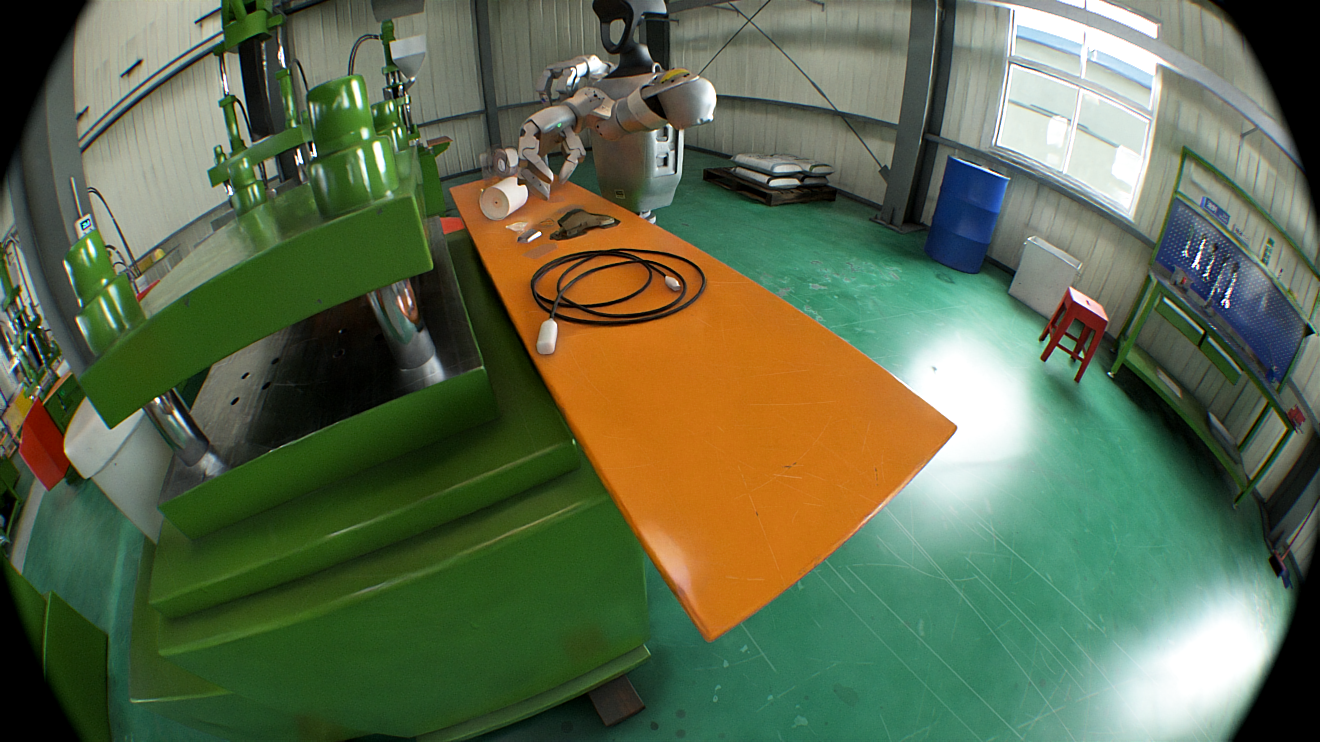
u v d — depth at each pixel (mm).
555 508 328
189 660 149
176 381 161
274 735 342
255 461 228
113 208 1729
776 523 209
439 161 5150
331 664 272
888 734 635
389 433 297
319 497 273
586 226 543
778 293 2239
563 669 610
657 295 399
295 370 318
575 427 266
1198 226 829
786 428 263
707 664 845
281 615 214
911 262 2719
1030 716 527
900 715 667
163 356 146
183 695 176
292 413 270
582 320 360
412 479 298
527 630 427
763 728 705
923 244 3078
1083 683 516
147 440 300
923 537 1065
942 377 1664
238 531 229
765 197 3847
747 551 197
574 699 772
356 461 290
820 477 231
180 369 161
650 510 218
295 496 267
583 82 5526
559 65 704
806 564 189
